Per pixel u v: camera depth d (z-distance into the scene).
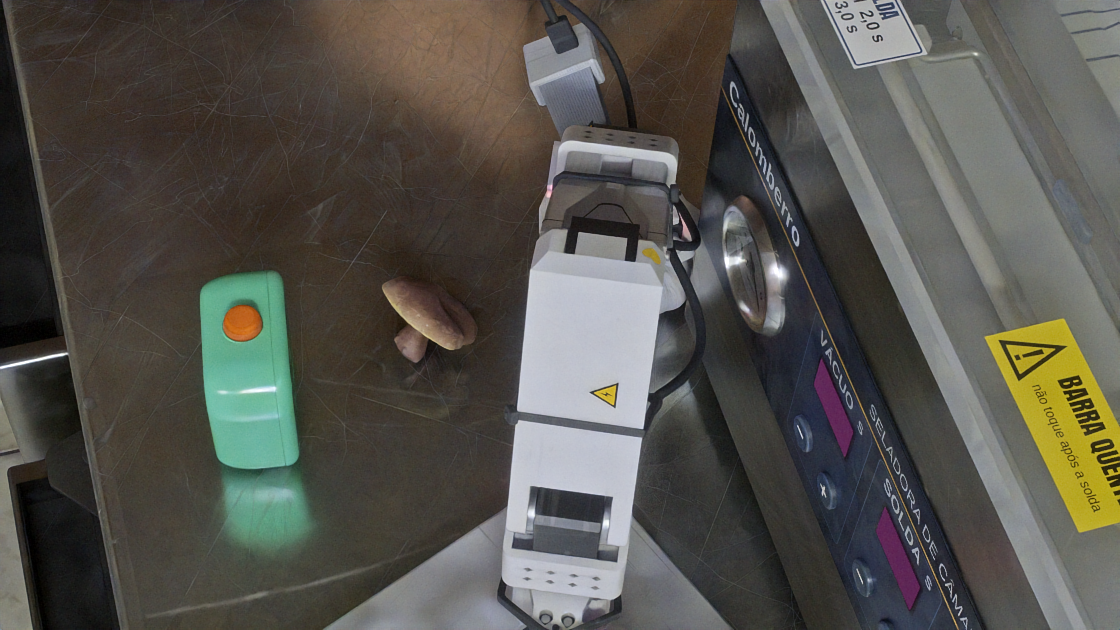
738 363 0.983
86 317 1.073
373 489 1.022
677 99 1.175
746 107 0.877
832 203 0.800
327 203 1.122
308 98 1.163
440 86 1.173
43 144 1.137
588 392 0.806
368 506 1.016
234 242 1.104
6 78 1.268
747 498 1.028
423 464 1.031
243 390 0.962
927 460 0.758
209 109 1.156
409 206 1.123
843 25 0.760
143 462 1.025
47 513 1.098
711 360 1.031
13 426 1.171
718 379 1.026
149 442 1.032
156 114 1.152
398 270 1.098
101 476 1.020
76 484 1.073
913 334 0.744
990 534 0.713
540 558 0.860
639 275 0.776
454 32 1.196
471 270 1.100
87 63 1.171
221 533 1.004
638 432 0.813
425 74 1.177
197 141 1.142
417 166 1.139
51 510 1.099
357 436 1.039
